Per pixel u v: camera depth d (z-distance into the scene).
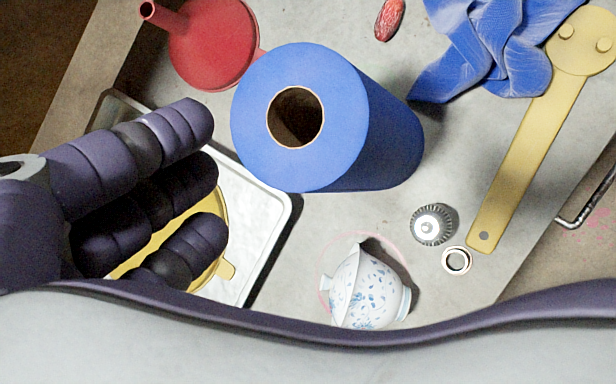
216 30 0.600
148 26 0.687
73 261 0.126
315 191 0.372
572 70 0.507
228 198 0.651
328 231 0.611
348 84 0.350
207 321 0.054
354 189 0.455
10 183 0.102
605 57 0.498
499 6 0.486
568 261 1.259
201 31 0.592
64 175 0.113
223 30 0.604
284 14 0.623
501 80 0.541
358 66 0.594
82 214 0.119
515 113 0.541
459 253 0.563
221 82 0.634
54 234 0.097
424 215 0.516
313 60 0.358
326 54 0.355
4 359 0.054
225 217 0.648
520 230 0.542
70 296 0.058
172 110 0.138
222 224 0.164
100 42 1.703
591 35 0.501
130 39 1.664
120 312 0.055
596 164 1.234
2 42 0.522
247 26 0.619
